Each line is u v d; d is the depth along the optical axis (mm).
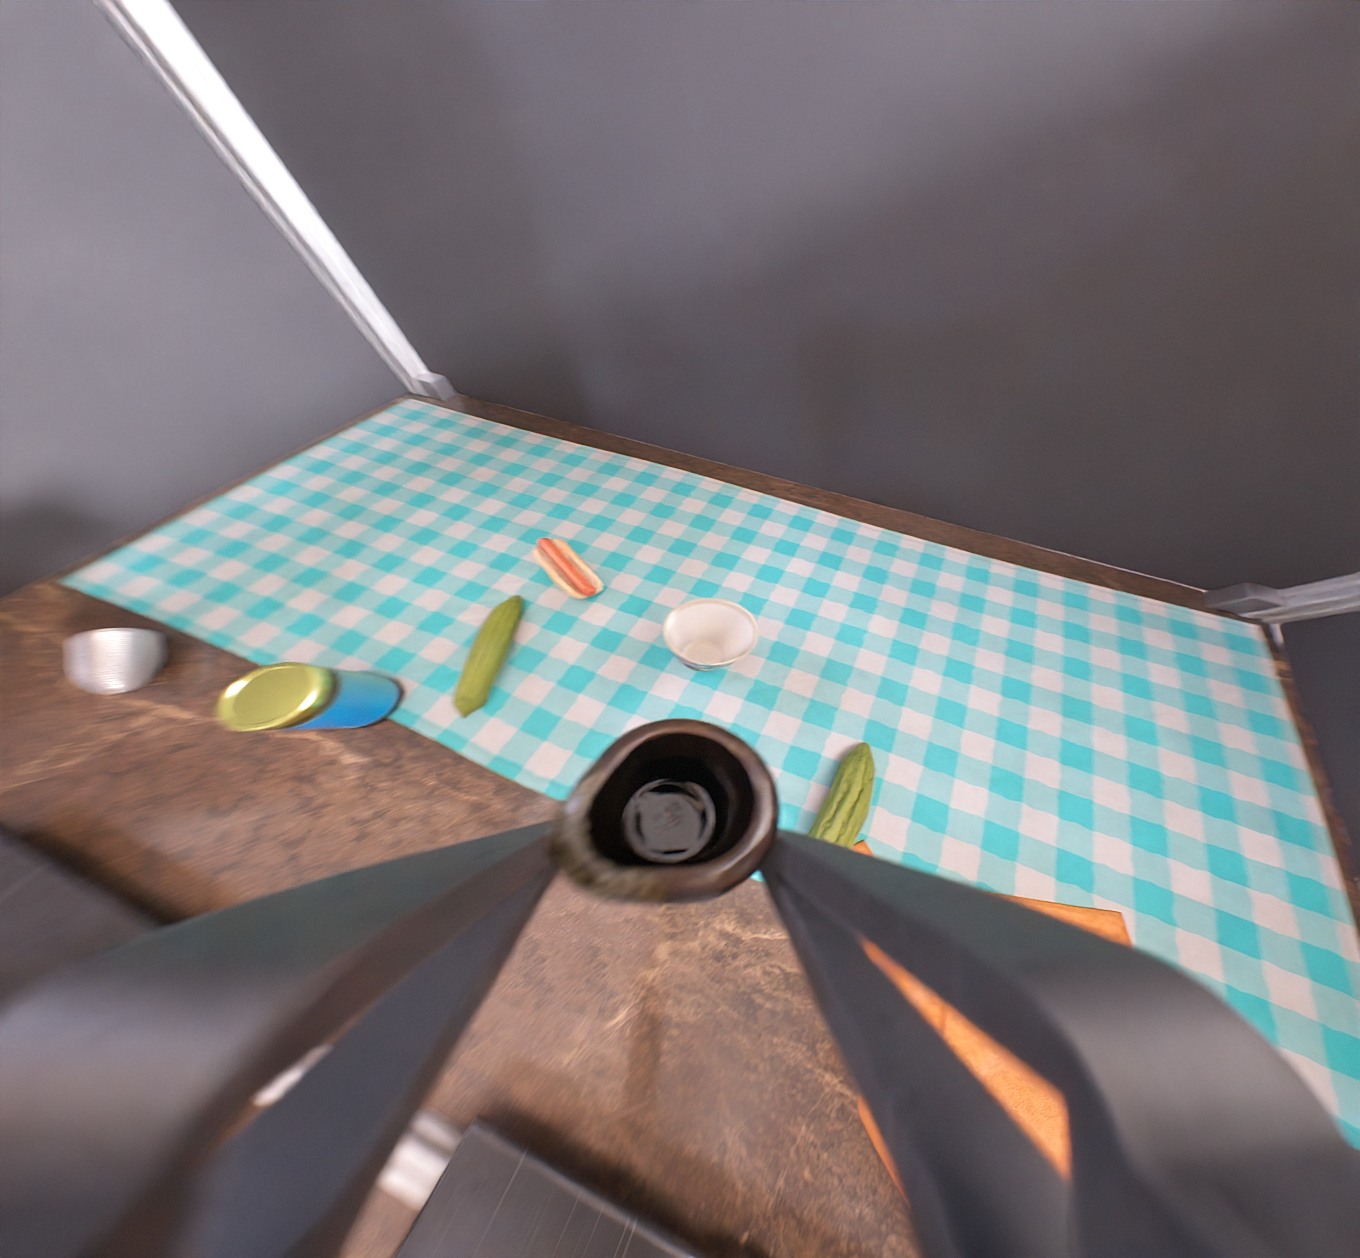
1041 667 388
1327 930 279
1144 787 328
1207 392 283
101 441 381
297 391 491
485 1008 240
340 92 300
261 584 403
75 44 281
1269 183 197
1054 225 235
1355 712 344
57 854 273
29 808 288
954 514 481
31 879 246
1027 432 356
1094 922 273
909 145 226
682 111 246
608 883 63
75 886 245
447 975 51
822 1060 234
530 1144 212
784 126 236
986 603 429
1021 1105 225
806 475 509
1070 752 342
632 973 252
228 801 295
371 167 343
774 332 353
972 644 399
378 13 253
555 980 248
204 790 299
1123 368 287
